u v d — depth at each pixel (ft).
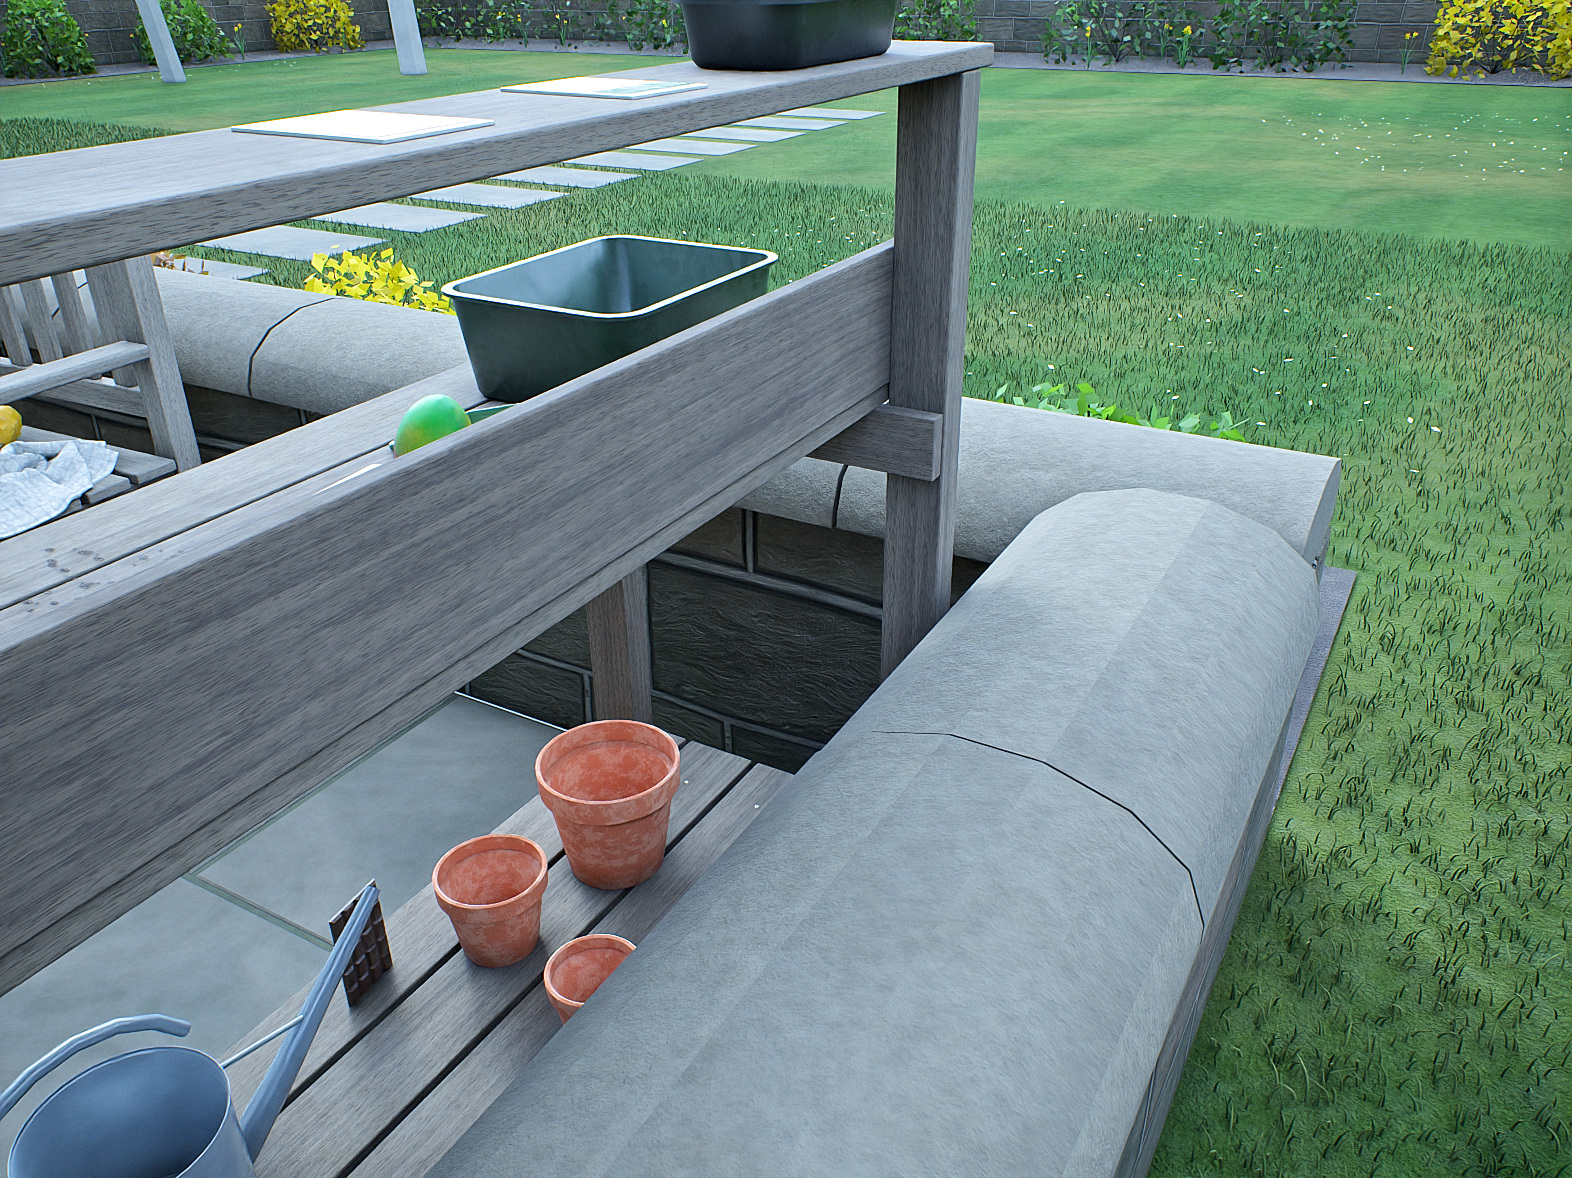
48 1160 3.374
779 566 5.824
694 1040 2.401
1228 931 5.409
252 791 2.168
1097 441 5.191
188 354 7.360
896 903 2.719
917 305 4.001
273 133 2.077
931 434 4.088
